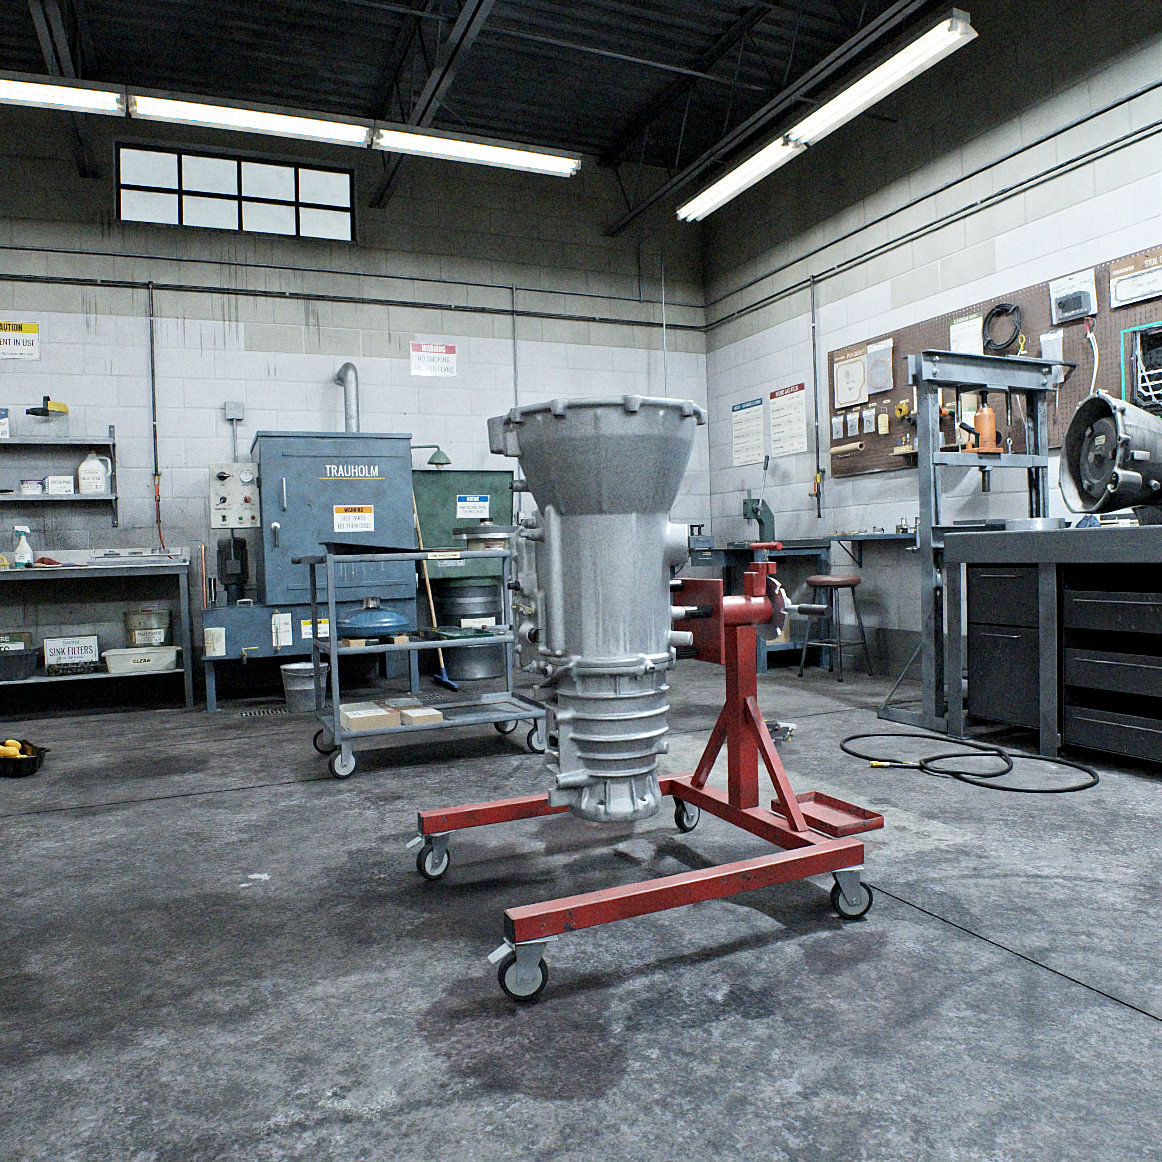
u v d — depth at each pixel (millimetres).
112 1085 1376
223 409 5838
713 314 7240
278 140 5934
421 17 4907
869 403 5559
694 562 6534
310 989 1704
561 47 5397
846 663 5921
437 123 6317
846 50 4366
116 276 5544
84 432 5495
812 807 2221
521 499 6690
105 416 5540
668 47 5380
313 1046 1496
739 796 2236
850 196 5653
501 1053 1465
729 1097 1320
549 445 1908
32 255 5341
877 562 5603
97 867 2421
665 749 2028
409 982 1727
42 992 1690
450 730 4273
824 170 5872
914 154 5119
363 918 2048
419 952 1862
